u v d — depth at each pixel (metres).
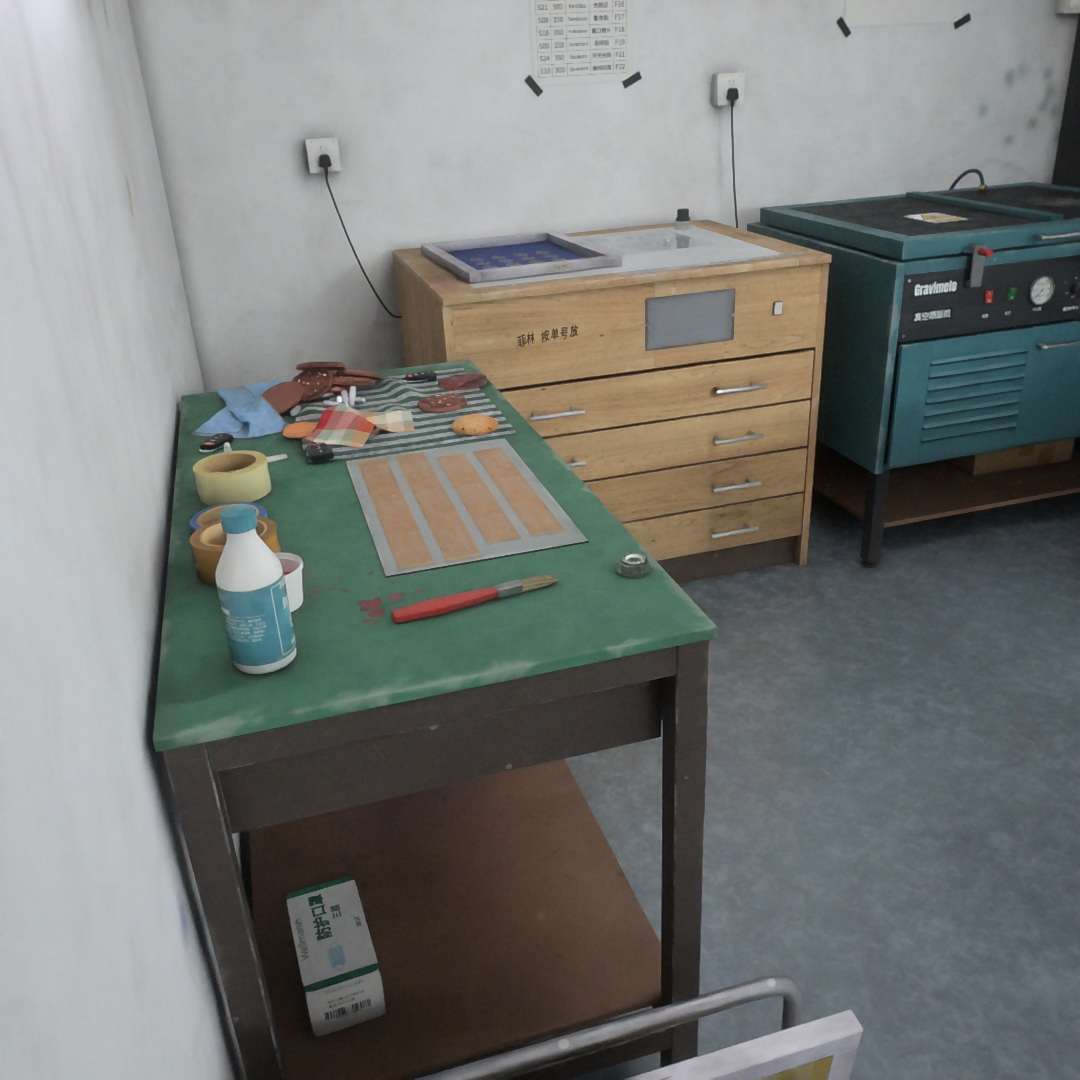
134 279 1.577
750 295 2.522
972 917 1.723
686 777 1.164
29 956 0.521
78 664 0.745
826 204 3.124
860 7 3.054
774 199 3.228
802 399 2.743
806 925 1.725
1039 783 2.022
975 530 3.069
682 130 3.055
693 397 2.591
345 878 1.484
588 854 1.624
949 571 2.842
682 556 2.820
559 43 2.854
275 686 1.018
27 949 0.520
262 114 2.716
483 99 2.859
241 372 2.975
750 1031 1.544
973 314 2.608
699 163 3.111
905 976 1.621
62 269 0.961
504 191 2.979
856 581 2.816
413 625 1.116
